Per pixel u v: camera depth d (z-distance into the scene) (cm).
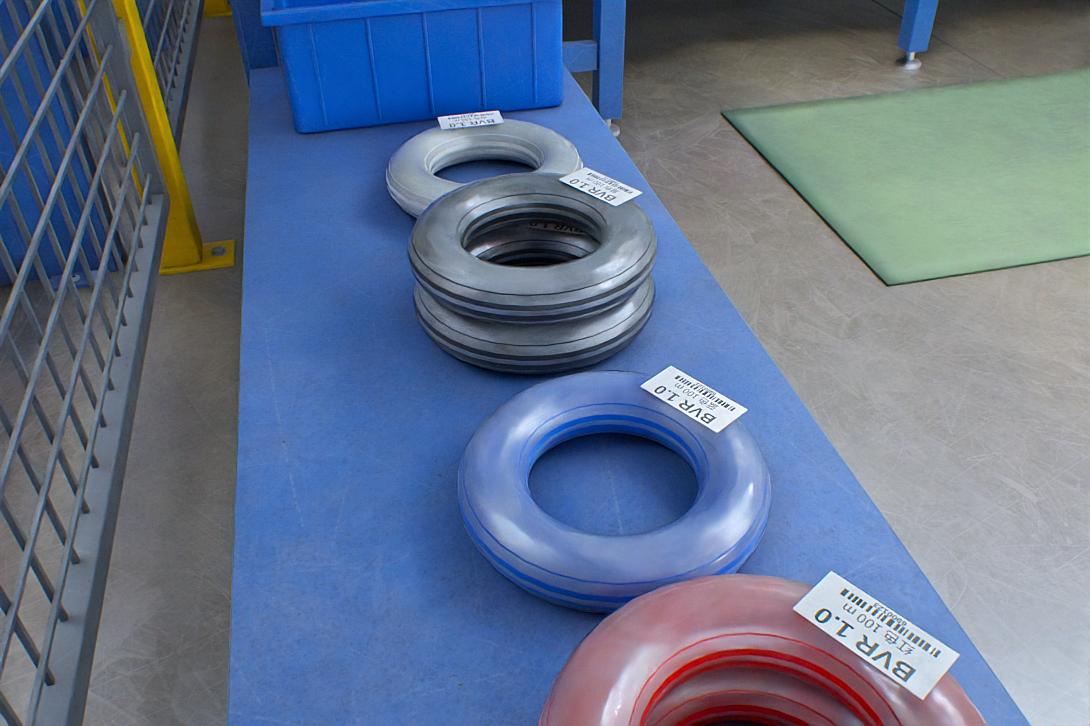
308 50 107.7
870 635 44.9
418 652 55.4
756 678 49.1
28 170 68.9
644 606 46.9
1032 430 94.4
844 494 65.0
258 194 101.7
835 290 114.9
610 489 65.7
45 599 79.4
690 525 57.1
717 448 62.7
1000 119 153.2
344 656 55.2
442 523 63.4
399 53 110.4
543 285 70.6
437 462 68.1
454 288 72.0
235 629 56.9
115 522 72.2
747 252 122.3
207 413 98.3
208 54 184.2
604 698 42.8
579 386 67.9
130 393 82.2
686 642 45.8
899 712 42.6
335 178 104.4
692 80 169.8
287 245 93.0
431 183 93.5
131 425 80.9
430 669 54.5
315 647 55.8
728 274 118.2
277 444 69.9
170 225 116.7
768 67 174.4
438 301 74.2
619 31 140.8
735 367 76.5
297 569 60.5
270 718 52.1
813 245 123.5
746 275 117.9
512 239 85.8
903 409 97.2
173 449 93.9
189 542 84.2
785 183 137.5
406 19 108.3
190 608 78.4
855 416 96.4
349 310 83.8
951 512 85.7
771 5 203.4
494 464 61.5
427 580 59.6
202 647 75.4
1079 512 85.5
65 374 103.9
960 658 54.5
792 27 191.9
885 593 58.3
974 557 81.5
